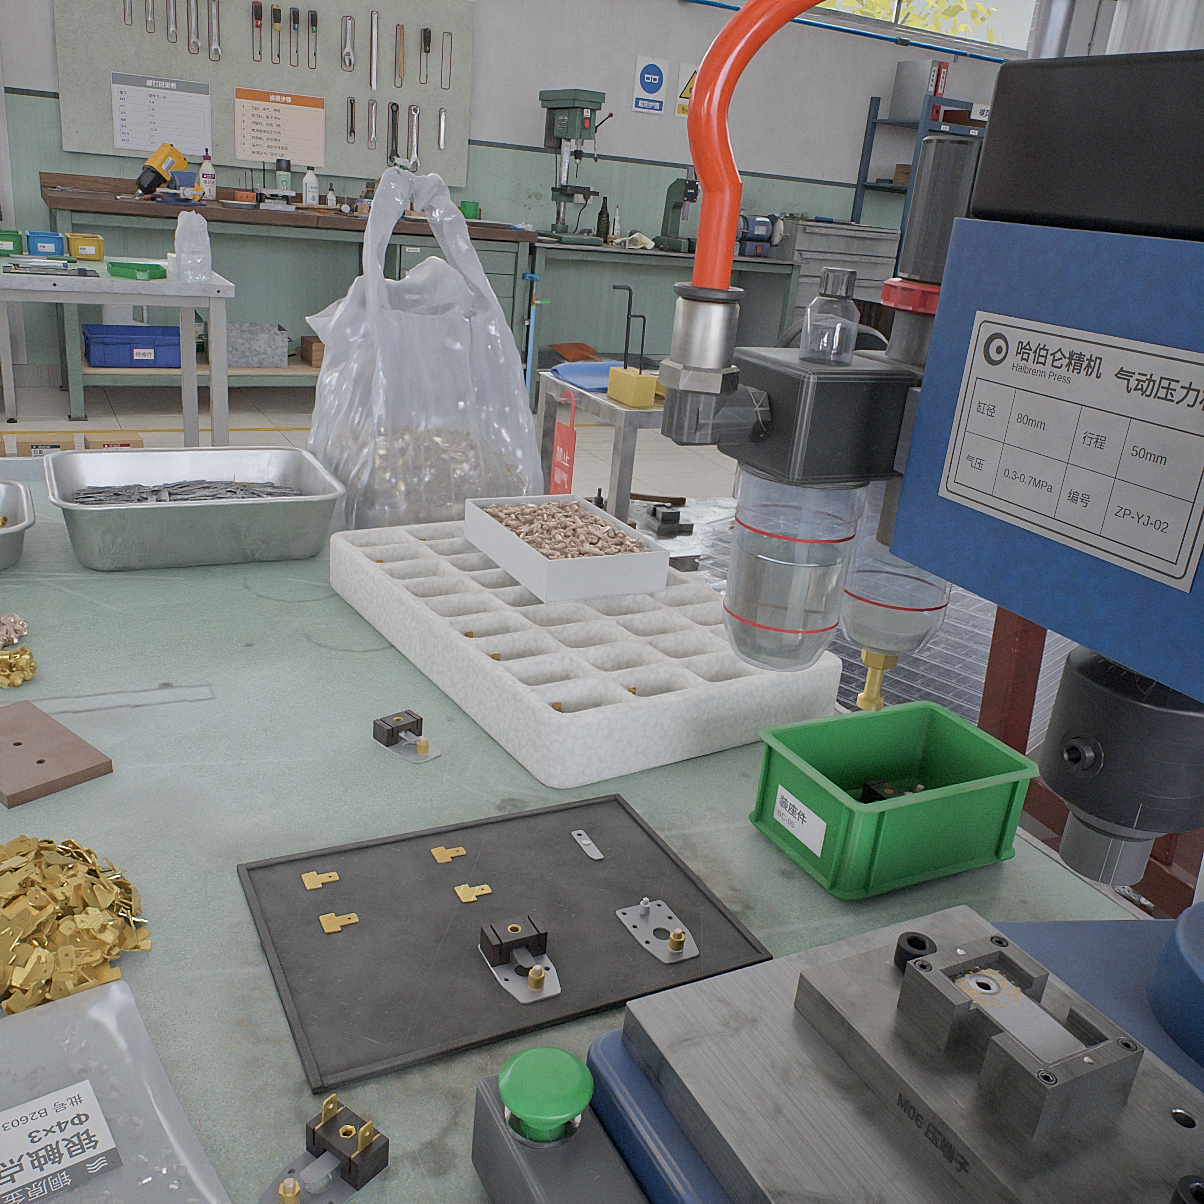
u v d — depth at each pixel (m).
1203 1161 0.306
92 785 0.585
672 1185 0.322
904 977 0.350
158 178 4.366
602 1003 0.461
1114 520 0.230
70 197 4.072
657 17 5.582
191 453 1.013
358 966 0.471
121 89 4.602
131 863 0.526
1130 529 0.227
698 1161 0.328
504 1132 0.351
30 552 0.898
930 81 6.065
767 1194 0.299
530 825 0.586
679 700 0.651
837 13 6.147
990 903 0.562
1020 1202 0.288
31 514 0.865
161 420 4.525
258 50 4.785
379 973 0.468
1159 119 0.218
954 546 0.271
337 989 0.456
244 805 0.581
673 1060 0.342
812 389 0.291
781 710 0.704
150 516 0.858
